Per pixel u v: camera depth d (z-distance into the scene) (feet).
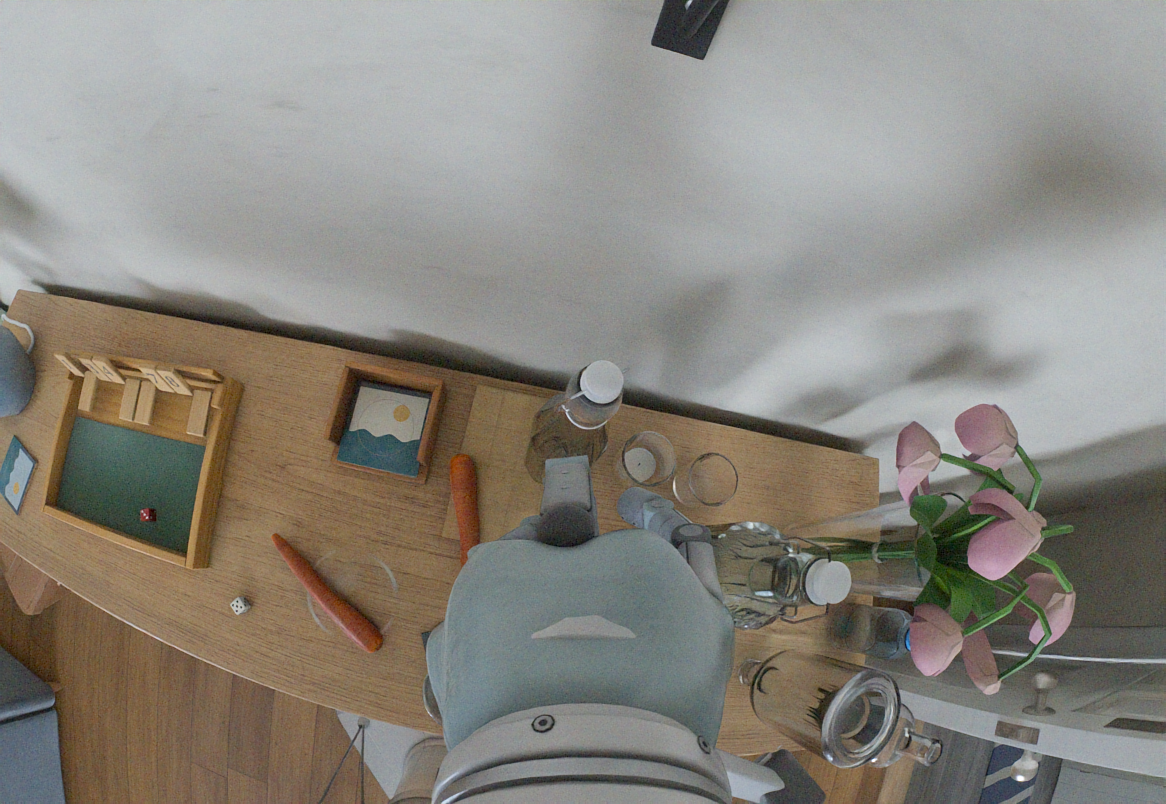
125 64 0.505
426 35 0.549
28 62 0.392
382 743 2.832
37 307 1.522
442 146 0.786
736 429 1.860
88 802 2.369
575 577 0.329
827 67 0.487
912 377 1.284
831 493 1.842
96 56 0.460
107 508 1.351
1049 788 3.812
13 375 1.227
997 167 0.513
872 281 0.915
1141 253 0.468
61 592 2.345
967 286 0.815
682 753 0.208
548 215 0.951
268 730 3.290
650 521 0.613
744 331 1.267
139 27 0.435
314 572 1.444
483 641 0.288
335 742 3.383
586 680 0.254
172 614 1.326
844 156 0.629
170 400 1.530
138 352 1.579
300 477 1.568
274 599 1.428
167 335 1.623
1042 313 0.786
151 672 3.184
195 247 1.211
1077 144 0.384
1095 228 0.498
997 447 0.853
